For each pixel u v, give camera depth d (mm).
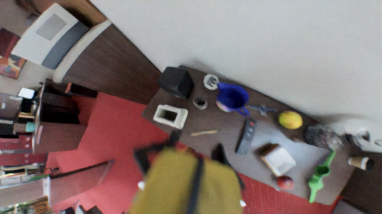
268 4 86
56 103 1179
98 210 289
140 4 195
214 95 416
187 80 345
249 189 571
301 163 217
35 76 1287
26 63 981
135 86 747
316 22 61
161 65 713
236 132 344
